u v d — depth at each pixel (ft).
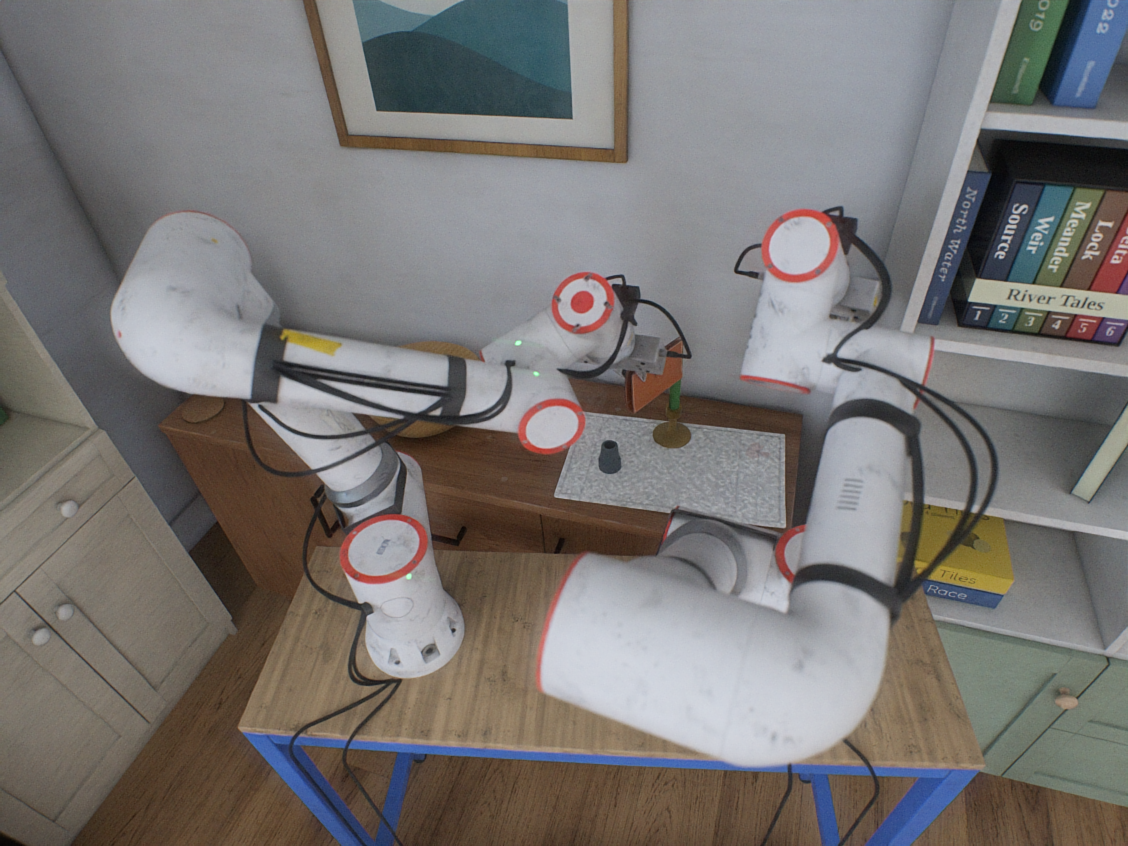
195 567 5.883
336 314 5.553
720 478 4.251
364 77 4.094
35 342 4.280
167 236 2.270
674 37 3.461
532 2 3.531
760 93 3.511
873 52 3.231
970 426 4.035
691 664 1.494
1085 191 2.582
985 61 2.268
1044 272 2.830
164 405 6.859
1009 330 3.048
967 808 5.116
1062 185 2.600
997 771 4.989
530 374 2.529
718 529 2.753
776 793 5.291
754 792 5.307
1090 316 2.890
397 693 3.149
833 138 3.544
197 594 5.958
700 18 3.367
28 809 4.668
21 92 5.010
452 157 4.302
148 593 5.463
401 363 2.292
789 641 1.505
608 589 1.622
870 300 2.688
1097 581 4.148
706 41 3.427
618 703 1.562
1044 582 4.293
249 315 2.434
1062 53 2.399
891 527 1.790
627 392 3.833
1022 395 4.045
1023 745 4.673
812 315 2.336
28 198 5.216
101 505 4.885
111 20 4.375
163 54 4.431
